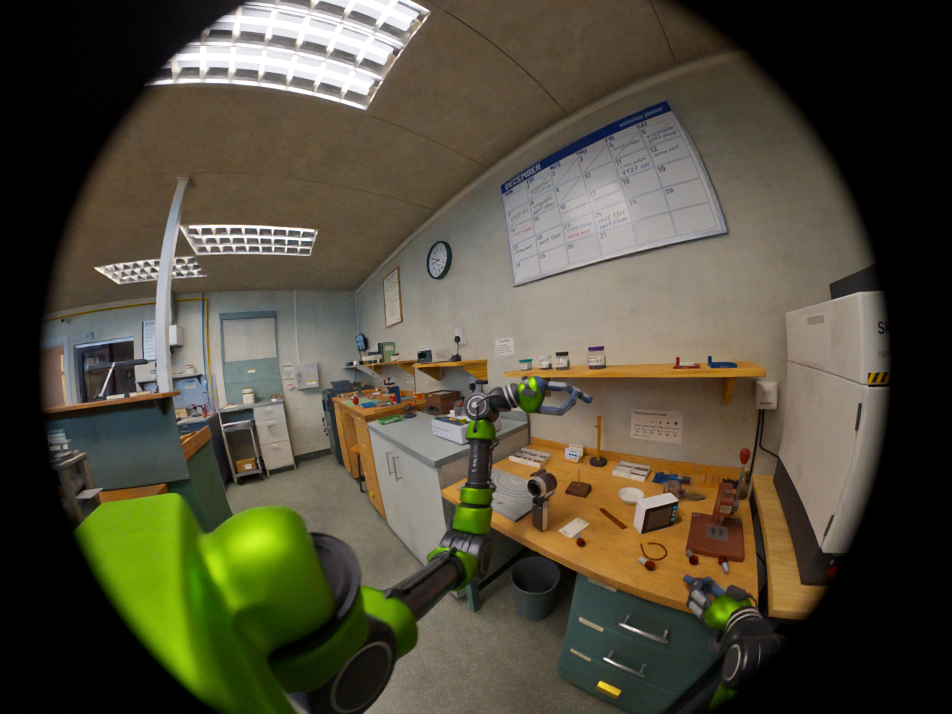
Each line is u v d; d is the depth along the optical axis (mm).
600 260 900
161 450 695
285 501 1943
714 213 529
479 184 1358
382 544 1467
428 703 440
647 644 292
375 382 3176
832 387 171
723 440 604
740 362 533
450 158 1190
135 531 57
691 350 689
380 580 1133
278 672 62
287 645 77
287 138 775
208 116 437
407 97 729
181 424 1659
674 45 292
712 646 136
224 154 684
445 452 977
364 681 104
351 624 111
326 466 2850
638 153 668
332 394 2781
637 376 668
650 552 414
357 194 1398
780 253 387
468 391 1687
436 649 703
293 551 116
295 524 138
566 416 1130
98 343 1162
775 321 443
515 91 726
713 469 605
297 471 2661
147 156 389
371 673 114
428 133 975
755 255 460
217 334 2338
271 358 2809
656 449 807
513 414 1349
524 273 1215
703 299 633
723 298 577
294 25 266
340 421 2420
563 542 533
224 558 88
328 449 3273
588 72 568
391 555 1358
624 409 909
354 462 2411
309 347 3169
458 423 1081
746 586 203
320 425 3235
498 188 1271
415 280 2099
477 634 779
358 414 1699
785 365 427
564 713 343
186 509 109
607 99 660
